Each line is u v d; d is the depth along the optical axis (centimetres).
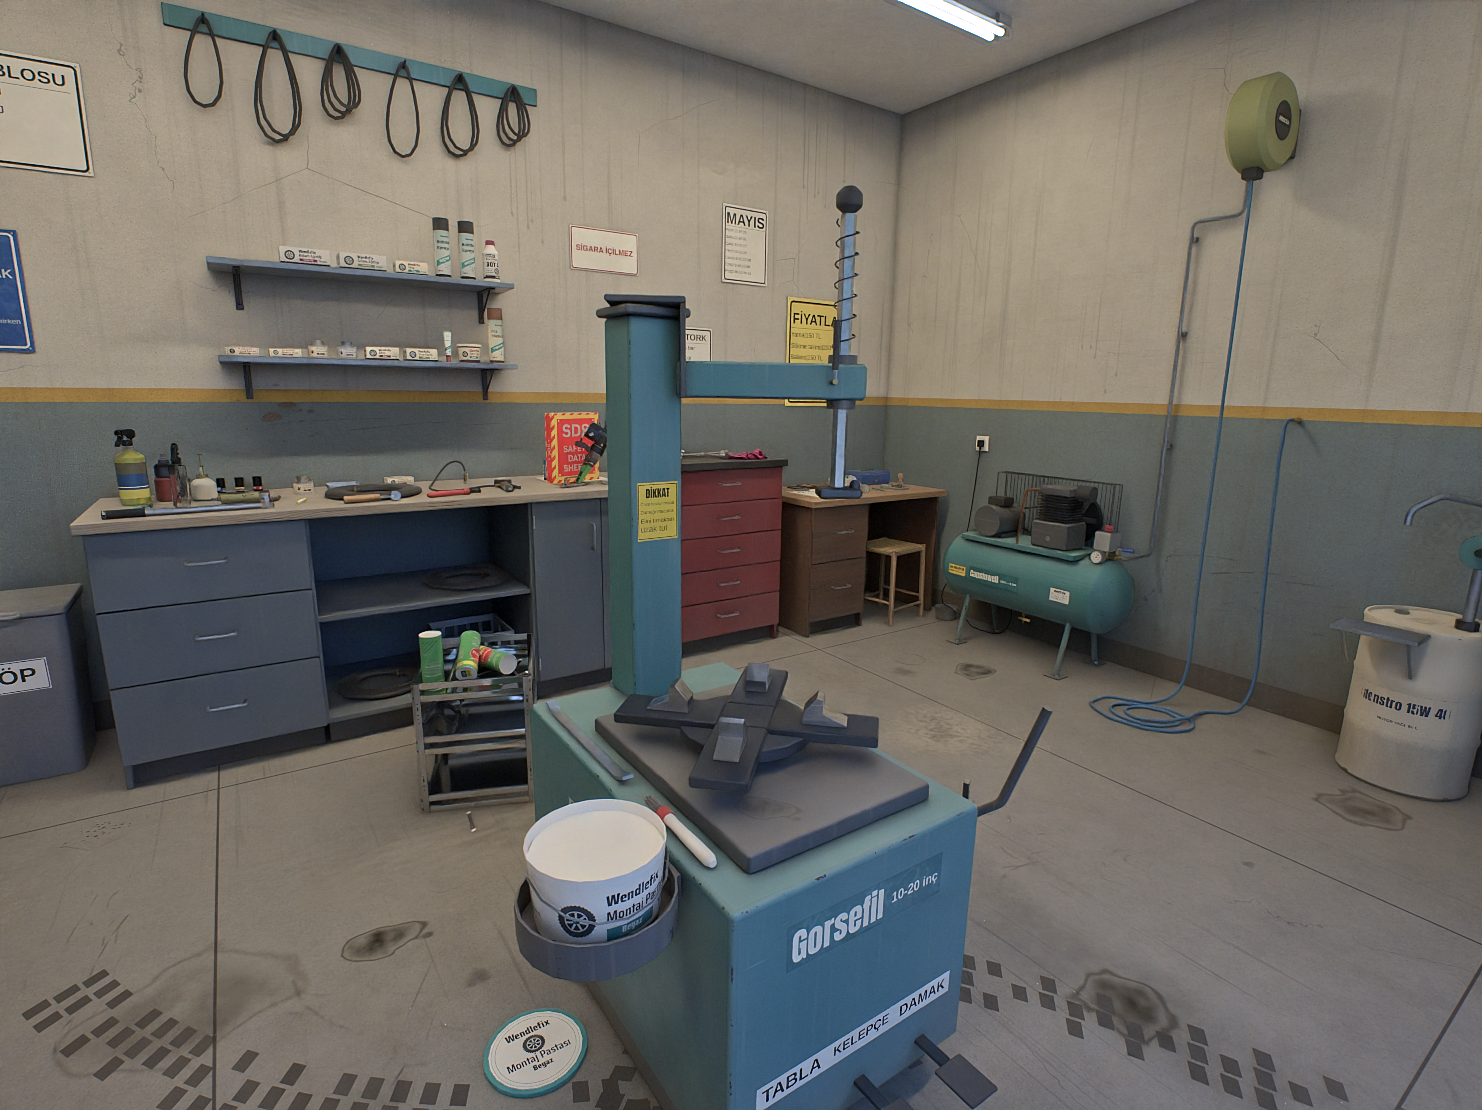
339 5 282.1
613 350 160.8
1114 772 264.5
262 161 277.8
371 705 284.1
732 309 406.3
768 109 396.2
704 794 127.1
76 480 264.0
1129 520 359.9
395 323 313.9
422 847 214.4
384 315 311.0
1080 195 362.4
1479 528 255.6
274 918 183.9
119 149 254.2
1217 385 321.0
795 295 428.4
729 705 147.9
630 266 368.0
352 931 180.3
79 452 263.1
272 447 296.8
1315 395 291.7
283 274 284.1
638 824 112.0
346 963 170.1
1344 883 203.9
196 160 266.7
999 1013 159.6
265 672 255.5
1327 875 207.4
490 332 319.4
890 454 487.4
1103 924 187.3
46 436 257.2
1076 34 343.1
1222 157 309.4
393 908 188.8
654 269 376.2
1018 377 402.3
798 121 408.2
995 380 414.6
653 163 365.5
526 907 110.1
